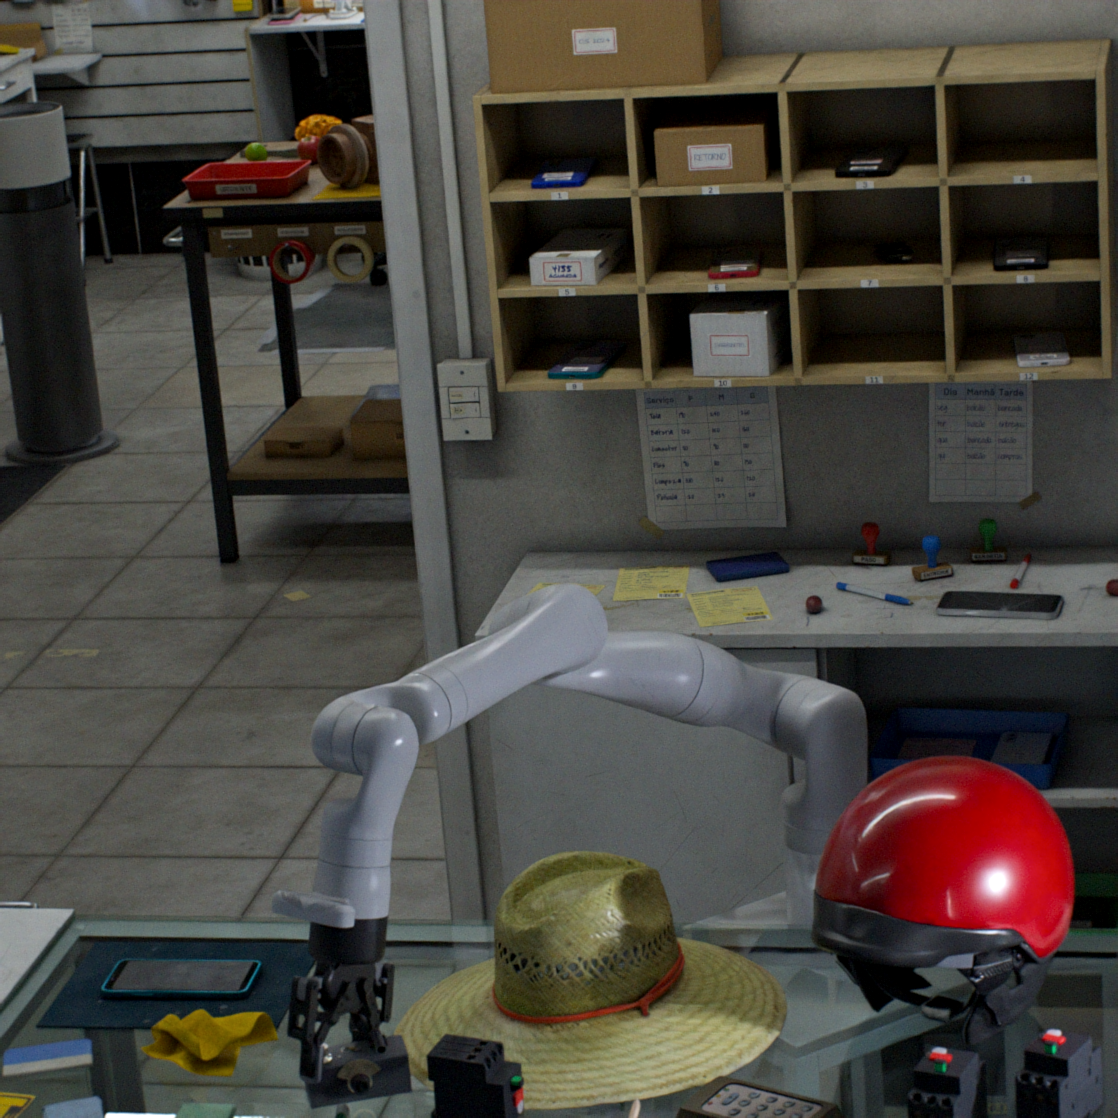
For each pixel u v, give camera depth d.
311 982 3.024
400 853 6.027
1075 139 4.440
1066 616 4.368
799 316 4.377
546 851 4.584
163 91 10.939
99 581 7.745
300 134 8.034
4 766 6.621
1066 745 4.618
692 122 4.384
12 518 8.305
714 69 4.405
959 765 3.093
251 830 6.190
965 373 4.352
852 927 3.002
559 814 4.561
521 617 3.274
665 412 4.705
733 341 4.414
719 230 4.591
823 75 4.301
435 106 4.625
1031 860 3.039
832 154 4.473
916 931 2.991
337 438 7.851
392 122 4.631
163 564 7.833
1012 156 4.364
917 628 4.369
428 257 4.703
